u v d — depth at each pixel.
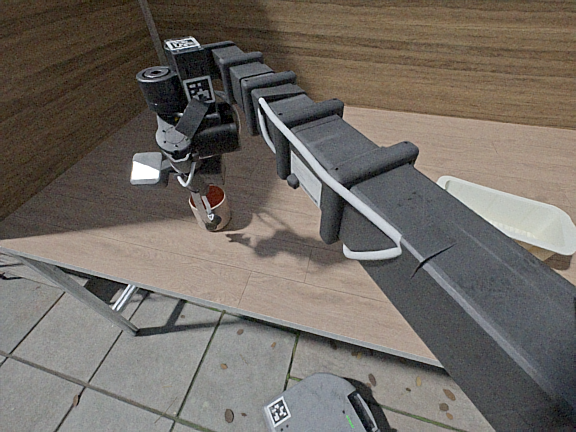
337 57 0.907
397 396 1.004
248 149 0.840
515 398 0.089
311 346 1.126
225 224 0.617
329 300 0.503
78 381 1.059
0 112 0.613
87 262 0.568
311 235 0.608
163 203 0.684
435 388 1.019
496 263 0.105
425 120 0.944
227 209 0.606
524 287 0.098
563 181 0.718
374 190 0.135
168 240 0.604
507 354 0.086
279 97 0.211
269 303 0.501
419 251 0.107
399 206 0.127
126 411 0.987
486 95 0.877
